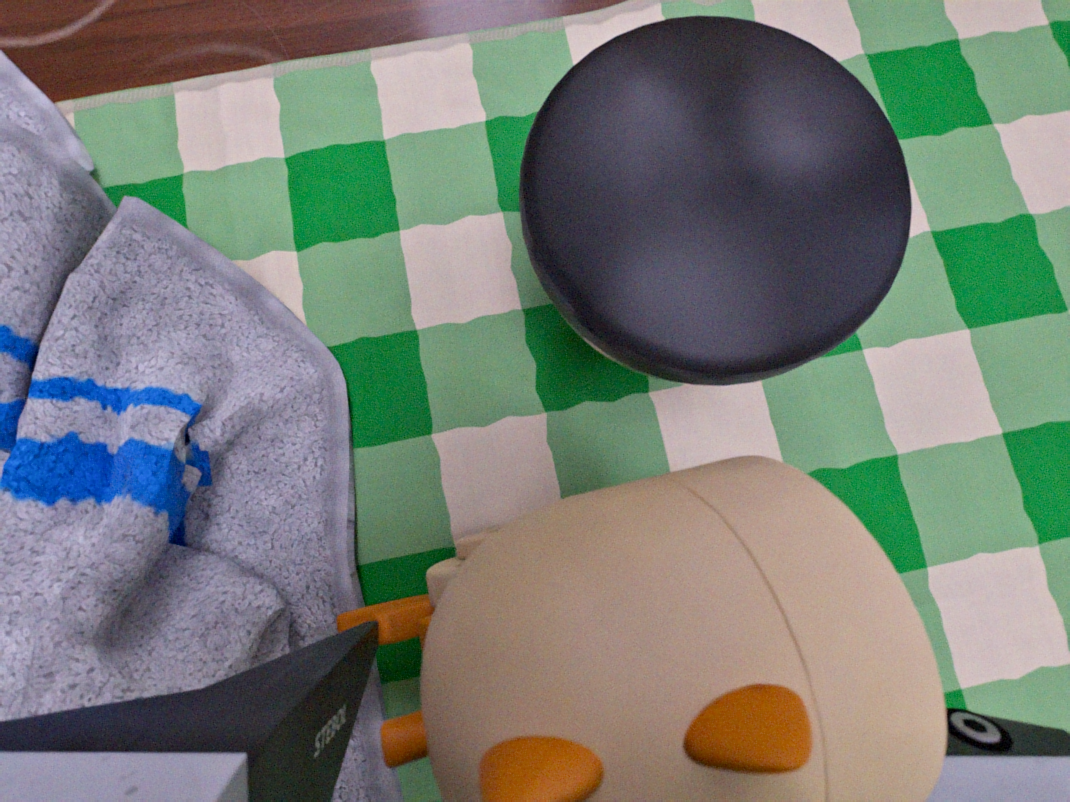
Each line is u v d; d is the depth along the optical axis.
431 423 0.171
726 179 0.117
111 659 0.119
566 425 0.172
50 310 0.137
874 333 0.177
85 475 0.135
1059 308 0.179
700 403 0.173
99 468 0.138
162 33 0.195
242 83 0.191
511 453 0.170
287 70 0.191
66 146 0.181
